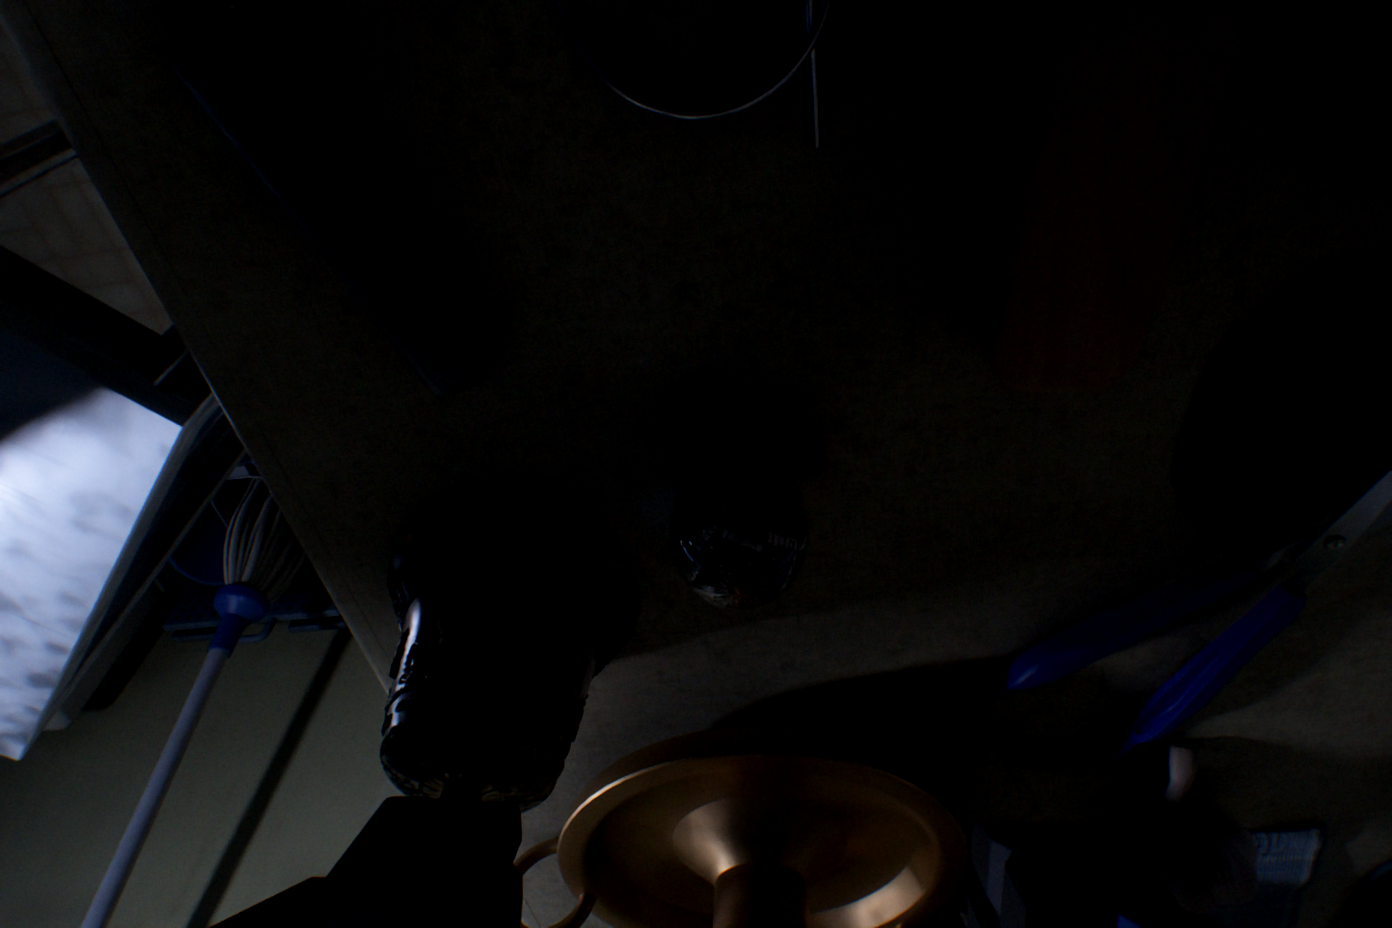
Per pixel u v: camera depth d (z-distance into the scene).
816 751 0.342
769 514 0.249
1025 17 0.210
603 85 0.223
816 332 0.265
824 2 0.203
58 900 1.006
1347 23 0.208
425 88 0.225
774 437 0.289
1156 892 0.079
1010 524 0.309
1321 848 0.426
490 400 0.284
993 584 0.328
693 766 0.347
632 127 0.229
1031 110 0.199
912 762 0.399
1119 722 0.377
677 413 0.269
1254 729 0.377
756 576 0.246
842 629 0.345
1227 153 0.228
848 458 0.294
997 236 0.224
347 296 0.262
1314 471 0.291
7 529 0.479
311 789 1.077
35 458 0.448
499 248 0.251
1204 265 0.247
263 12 0.214
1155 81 0.184
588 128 0.230
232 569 1.130
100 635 0.674
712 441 0.281
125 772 1.145
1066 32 0.181
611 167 0.236
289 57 0.221
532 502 0.310
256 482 1.214
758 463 0.264
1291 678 0.356
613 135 0.231
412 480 0.305
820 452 0.290
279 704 1.199
